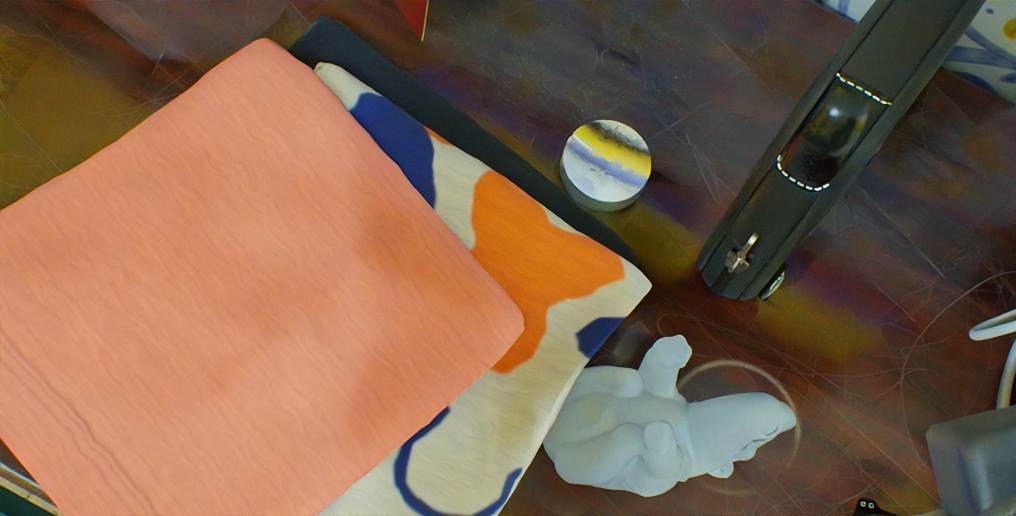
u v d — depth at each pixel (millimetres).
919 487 686
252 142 666
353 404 640
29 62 703
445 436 648
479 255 671
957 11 556
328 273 650
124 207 658
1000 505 338
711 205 720
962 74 768
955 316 716
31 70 702
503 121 722
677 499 671
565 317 663
